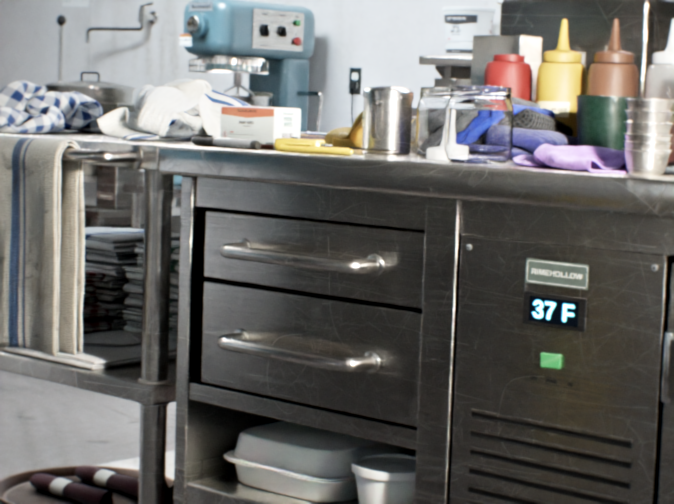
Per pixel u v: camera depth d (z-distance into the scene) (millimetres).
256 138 2259
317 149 2135
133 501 2924
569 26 2655
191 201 2274
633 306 1794
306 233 2131
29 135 2510
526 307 1889
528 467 1902
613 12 2596
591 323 1832
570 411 1858
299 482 2227
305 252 2134
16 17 8170
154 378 2365
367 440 2285
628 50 2581
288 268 2157
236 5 6269
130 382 2375
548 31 2683
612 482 1822
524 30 2716
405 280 2019
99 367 2469
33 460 3951
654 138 1800
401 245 2021
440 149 2048
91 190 7831
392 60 6500
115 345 2622
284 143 2187
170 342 2664
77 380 2458
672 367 1757
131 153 2300
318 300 2122
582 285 1838
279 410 2181
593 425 1837
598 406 1831
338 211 2092
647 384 1786
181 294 2297
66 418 4473
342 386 2101
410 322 2017
